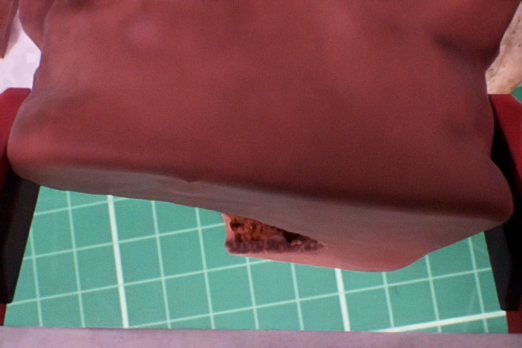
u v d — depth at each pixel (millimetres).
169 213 287
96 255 288
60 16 134
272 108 129
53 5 138
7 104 157
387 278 277
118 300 285
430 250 155
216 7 129
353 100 130
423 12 135
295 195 129
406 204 130
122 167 126
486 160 135
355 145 130
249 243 177
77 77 130
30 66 302
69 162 124
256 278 281
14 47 304
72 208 291
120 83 126
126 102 126
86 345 95
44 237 291
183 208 287
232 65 128
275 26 130
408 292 275
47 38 135
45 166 126
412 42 134
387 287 276
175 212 287
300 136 129
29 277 290
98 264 288
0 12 295
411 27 135
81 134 124
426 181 131
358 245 157
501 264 141
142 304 284
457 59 137
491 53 147
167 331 97
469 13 138
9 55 304
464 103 135
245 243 178
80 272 288
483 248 274
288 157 128
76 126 124
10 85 302
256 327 279
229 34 129
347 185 129
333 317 277
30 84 301
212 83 127
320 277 279
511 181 146
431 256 276
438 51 134
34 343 95
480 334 97
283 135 129
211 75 128
